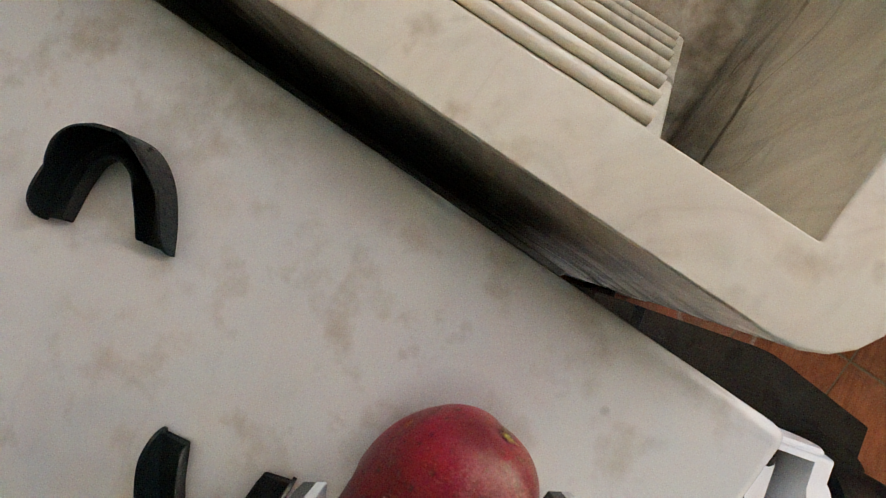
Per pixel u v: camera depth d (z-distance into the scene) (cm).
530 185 15.3
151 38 17.9
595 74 21.4
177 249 17.6
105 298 17.7
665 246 13.6
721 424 16.3
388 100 17.6
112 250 17.8
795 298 13.4
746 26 36.8
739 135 24.2
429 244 17.1
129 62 17.9
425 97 14.1
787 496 67.3
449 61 14.1
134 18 17.9
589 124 13.8
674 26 37.4
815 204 14.8
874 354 96.5
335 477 17.1
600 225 14.2
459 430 12.4
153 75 17.8
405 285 17.1
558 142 13.9
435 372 16.9
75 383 17.7
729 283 13.5
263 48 28.9
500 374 16.8
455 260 17.0
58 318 17.8
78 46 18.0
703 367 82.0
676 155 13.7
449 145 18.2
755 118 23.7
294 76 33.1
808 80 20.9
